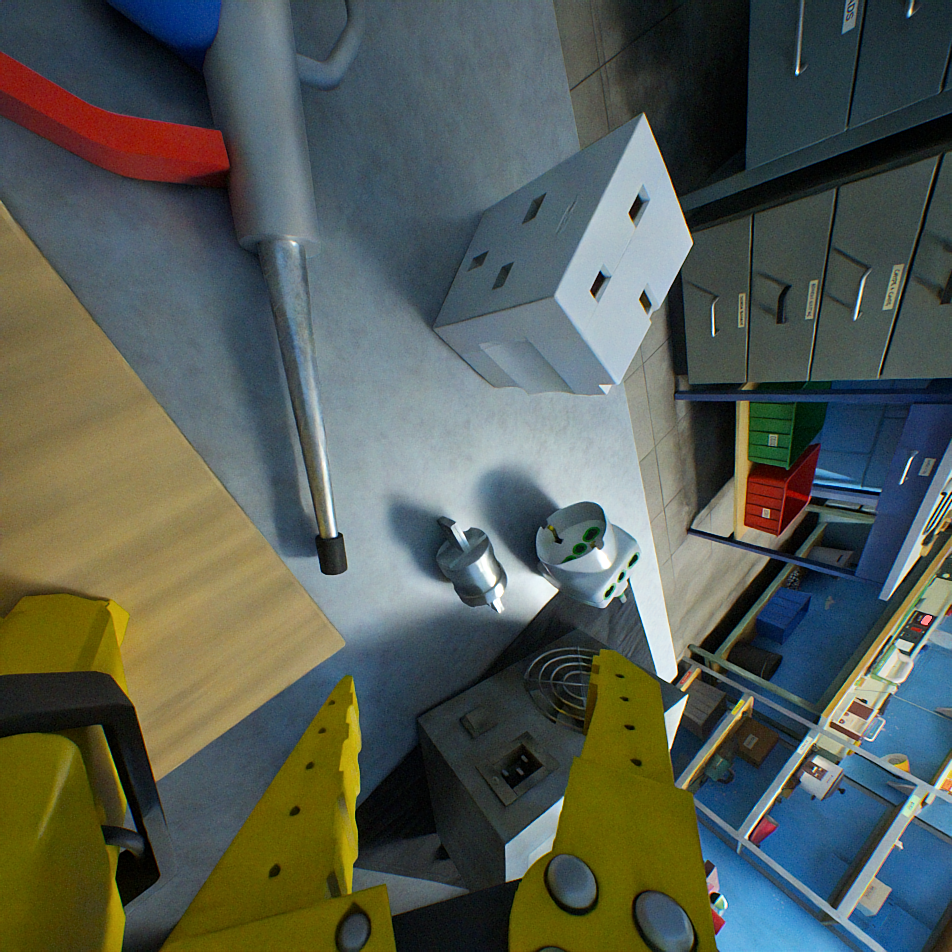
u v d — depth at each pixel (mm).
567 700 240
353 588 177
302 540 156
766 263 1105
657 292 120
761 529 1935
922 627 2706
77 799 54
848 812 2464
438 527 191
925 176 820
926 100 728
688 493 2053
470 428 179
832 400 1253
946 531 2616
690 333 1392
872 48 710
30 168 88
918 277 925
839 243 977
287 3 88
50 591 111
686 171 1235
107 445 106
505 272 126
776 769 2758
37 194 90
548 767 196
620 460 250
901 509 1325
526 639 267
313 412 126
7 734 53
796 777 2408
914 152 825
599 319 111
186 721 148
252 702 160
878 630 2463
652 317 1402
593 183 101
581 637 287
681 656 2985
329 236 123
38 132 84
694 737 3117
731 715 2609
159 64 93
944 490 1188
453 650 232
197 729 152
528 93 139
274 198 96
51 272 90
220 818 185
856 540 3146
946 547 2532
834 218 965
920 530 1313
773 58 793
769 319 1195
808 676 3005
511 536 222
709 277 1228
